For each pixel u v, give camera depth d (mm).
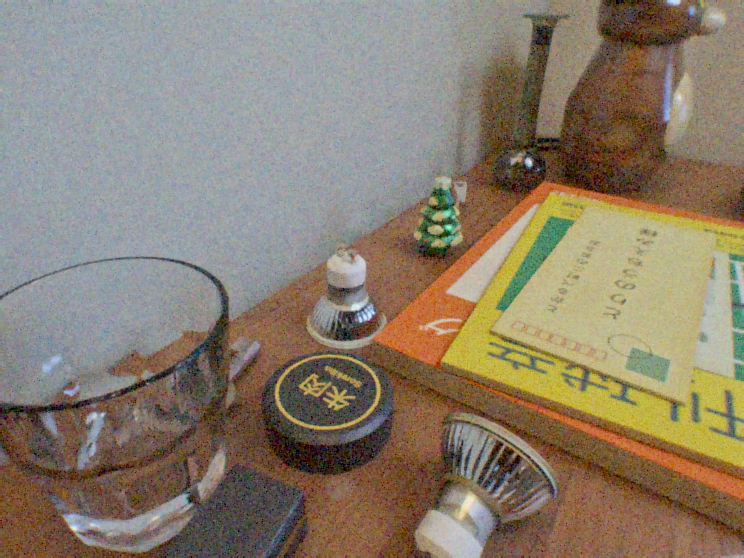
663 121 460
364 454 219
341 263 282
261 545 164
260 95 293
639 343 259
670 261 336
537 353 255
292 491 182
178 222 272
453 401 256
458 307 300
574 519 201
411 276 363
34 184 207
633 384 233
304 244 373
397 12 382
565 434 226
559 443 230
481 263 347
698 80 599
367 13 352
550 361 250
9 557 185
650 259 338
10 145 195
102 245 240
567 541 193
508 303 294
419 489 212
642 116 456
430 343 270
